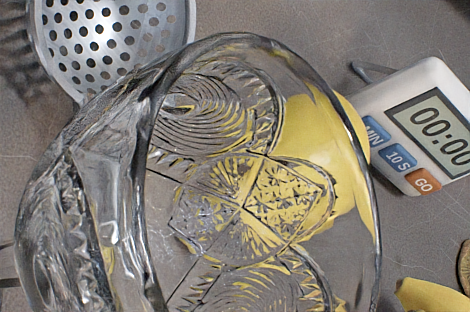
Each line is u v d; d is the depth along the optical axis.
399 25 0.573
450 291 0.470
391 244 0.523
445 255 0.568
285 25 0.480
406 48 0.574
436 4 0.618
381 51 0.550
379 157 0.499
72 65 0.366
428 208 0.561
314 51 0.496
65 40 0.363
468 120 0.475
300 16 0.492
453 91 0.461
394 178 0.515
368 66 0.506
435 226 0.565
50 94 0.355
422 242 0.549
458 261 0.576
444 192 0.580
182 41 0.373
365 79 0.527
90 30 0.372
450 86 0.458
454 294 0.469
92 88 0.363
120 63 0.375
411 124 0.476
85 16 0.376
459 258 0.578
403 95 0.462
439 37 0.612
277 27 0.475
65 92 0.332
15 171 0.337
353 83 0.520
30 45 0.335
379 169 0.507
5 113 0.338
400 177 0.513
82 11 0.369
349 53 0.522
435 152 0.494
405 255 0.532
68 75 0.359
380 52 0.549
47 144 0.350
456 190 0.593
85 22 0.370
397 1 0.576
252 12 0.461
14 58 0.345
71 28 0.366
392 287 0.516
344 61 0.517
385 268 0.514
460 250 0.585
